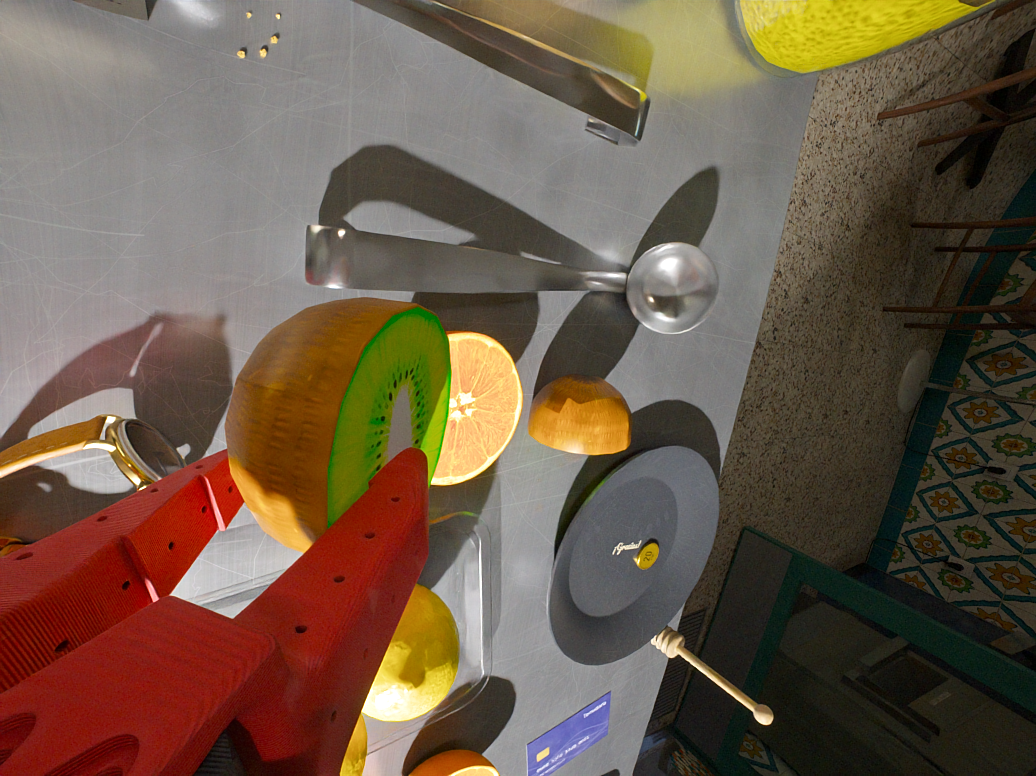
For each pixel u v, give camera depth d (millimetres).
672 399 377
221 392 214
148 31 173
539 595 354
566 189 281
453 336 231
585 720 426
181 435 210
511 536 325
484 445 255
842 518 2938
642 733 489
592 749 447
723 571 2295
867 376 2624
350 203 223
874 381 2692
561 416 268
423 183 238
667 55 294
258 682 52
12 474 183
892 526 3294
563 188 280
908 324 2716
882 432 2948
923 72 2114
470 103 240
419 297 251
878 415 2845
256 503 94
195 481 104
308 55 199
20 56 163
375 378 96
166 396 203
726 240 364
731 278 378
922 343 2951
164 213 187
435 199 243
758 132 355
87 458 193
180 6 175
